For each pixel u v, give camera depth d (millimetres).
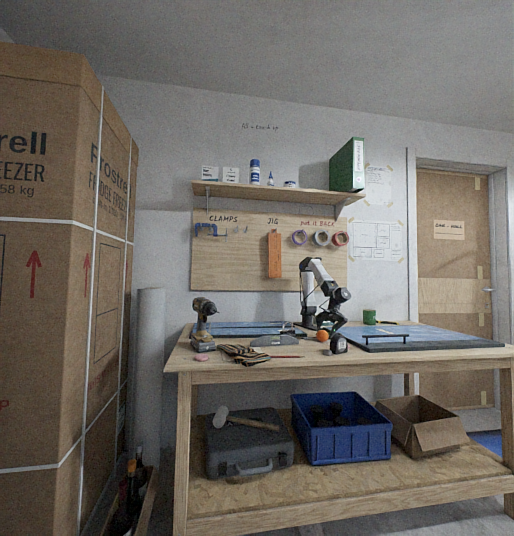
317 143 1669
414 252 1735
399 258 1727
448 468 1049
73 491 833
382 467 1047
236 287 1514
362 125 1734
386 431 1088
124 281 1248
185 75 1449
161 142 1497
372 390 1648
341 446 1066
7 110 767
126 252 1280
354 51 1271
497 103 1626
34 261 759
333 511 899
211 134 1551
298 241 1595
